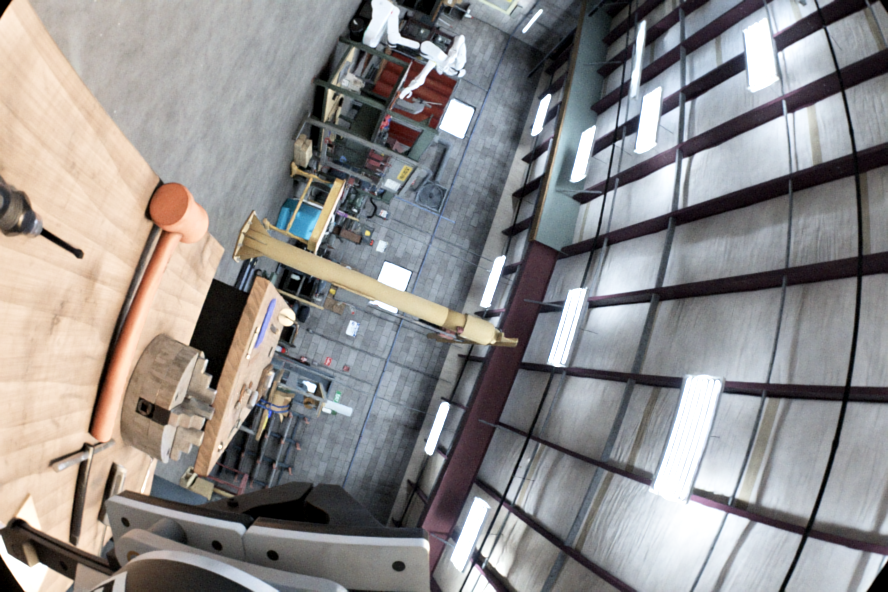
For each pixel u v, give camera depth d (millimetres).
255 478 10044
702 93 6280
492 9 12900
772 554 2669
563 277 9012
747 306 4372
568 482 6013
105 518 465
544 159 12205
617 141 8703
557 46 11939
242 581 61
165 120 1725
